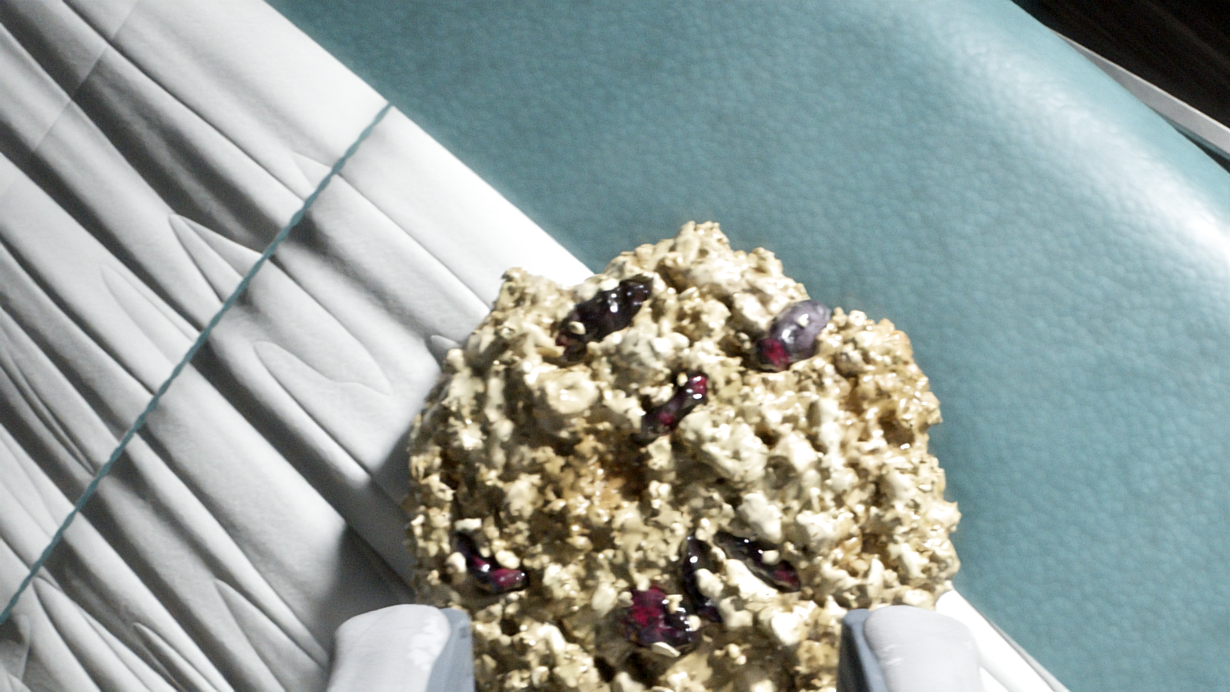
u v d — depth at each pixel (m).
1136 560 0.188
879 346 0.179
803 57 0.193
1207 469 0.186
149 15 0.204
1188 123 0.225
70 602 0.207
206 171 0.203
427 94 0.200
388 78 0.201
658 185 0.196
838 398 0.179
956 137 0.190
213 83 0.202
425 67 0.200
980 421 0.190
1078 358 0.188
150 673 0.205
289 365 0.201
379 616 0.141
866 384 0.178
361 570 0.200
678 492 0.180
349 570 0.200
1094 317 0.188
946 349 0.191
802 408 0.178
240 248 0.202
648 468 0.181
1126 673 0.188
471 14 0.199
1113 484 0.188
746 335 0.180
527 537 0.183
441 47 0.200
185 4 0.203
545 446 0.181
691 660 0.180
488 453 0.183
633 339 0.178
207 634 0.204
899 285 0.191
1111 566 0.188
